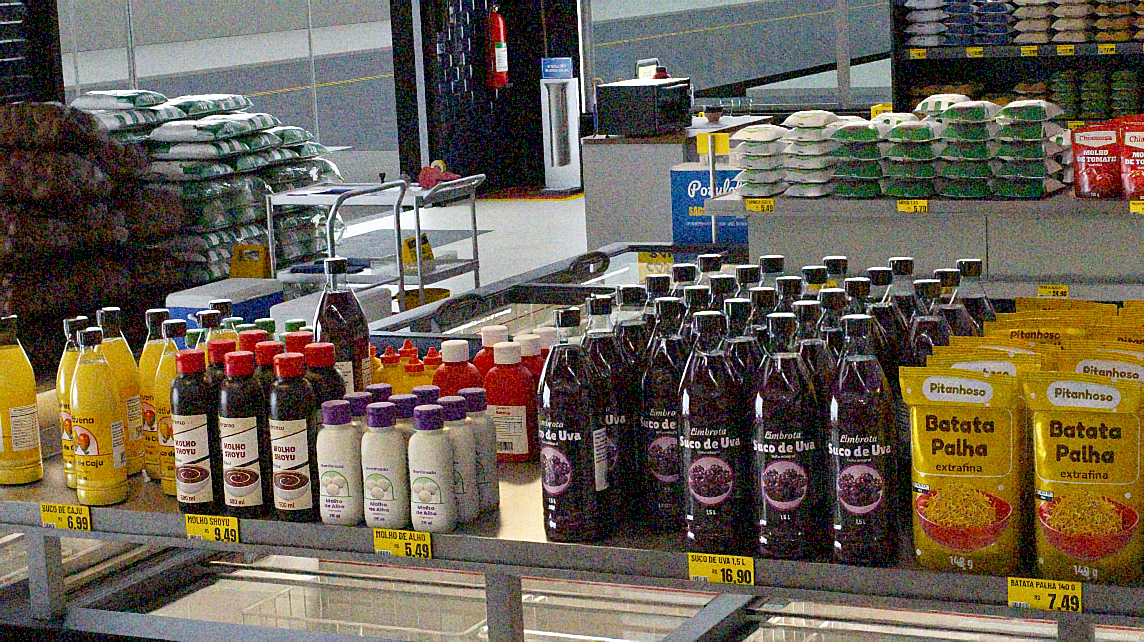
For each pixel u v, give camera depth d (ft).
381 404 9.972
